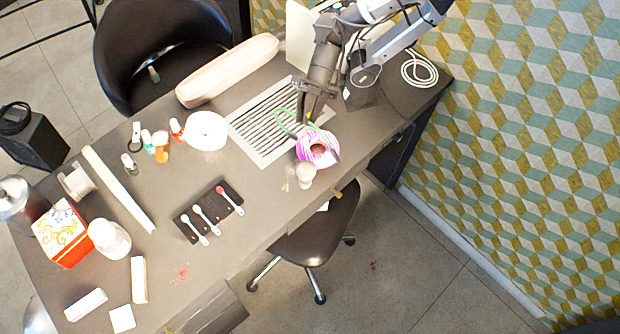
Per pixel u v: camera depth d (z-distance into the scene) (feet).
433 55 3.690
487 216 4.477
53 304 2.260
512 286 4.805
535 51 2.789
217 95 3.302
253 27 6.123
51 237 2.245
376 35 3.409
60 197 2.688
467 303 4.878
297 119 2.793
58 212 2.339
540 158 3.360
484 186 4.222
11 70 6.576
